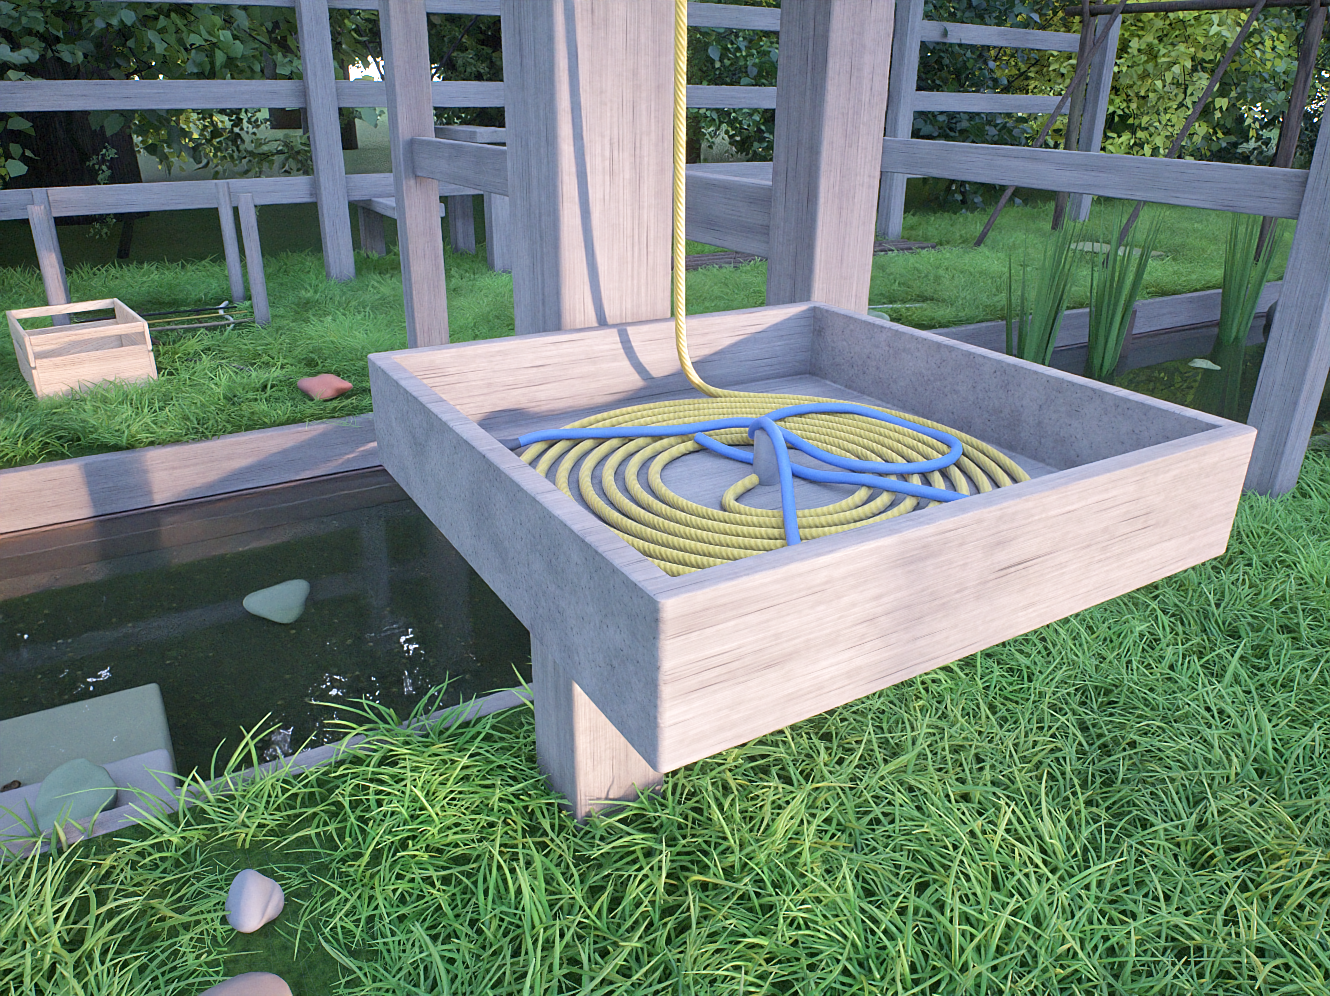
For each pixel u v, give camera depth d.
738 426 0.660
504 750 1.018
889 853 0.895
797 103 0.920
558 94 0.663
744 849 0.860
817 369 0.843
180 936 0.800
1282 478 1.659
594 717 0.882
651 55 0.687
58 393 2.166
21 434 1.909
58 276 2.483
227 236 3.087
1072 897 0.827
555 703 0.905
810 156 0.919
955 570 0.428
